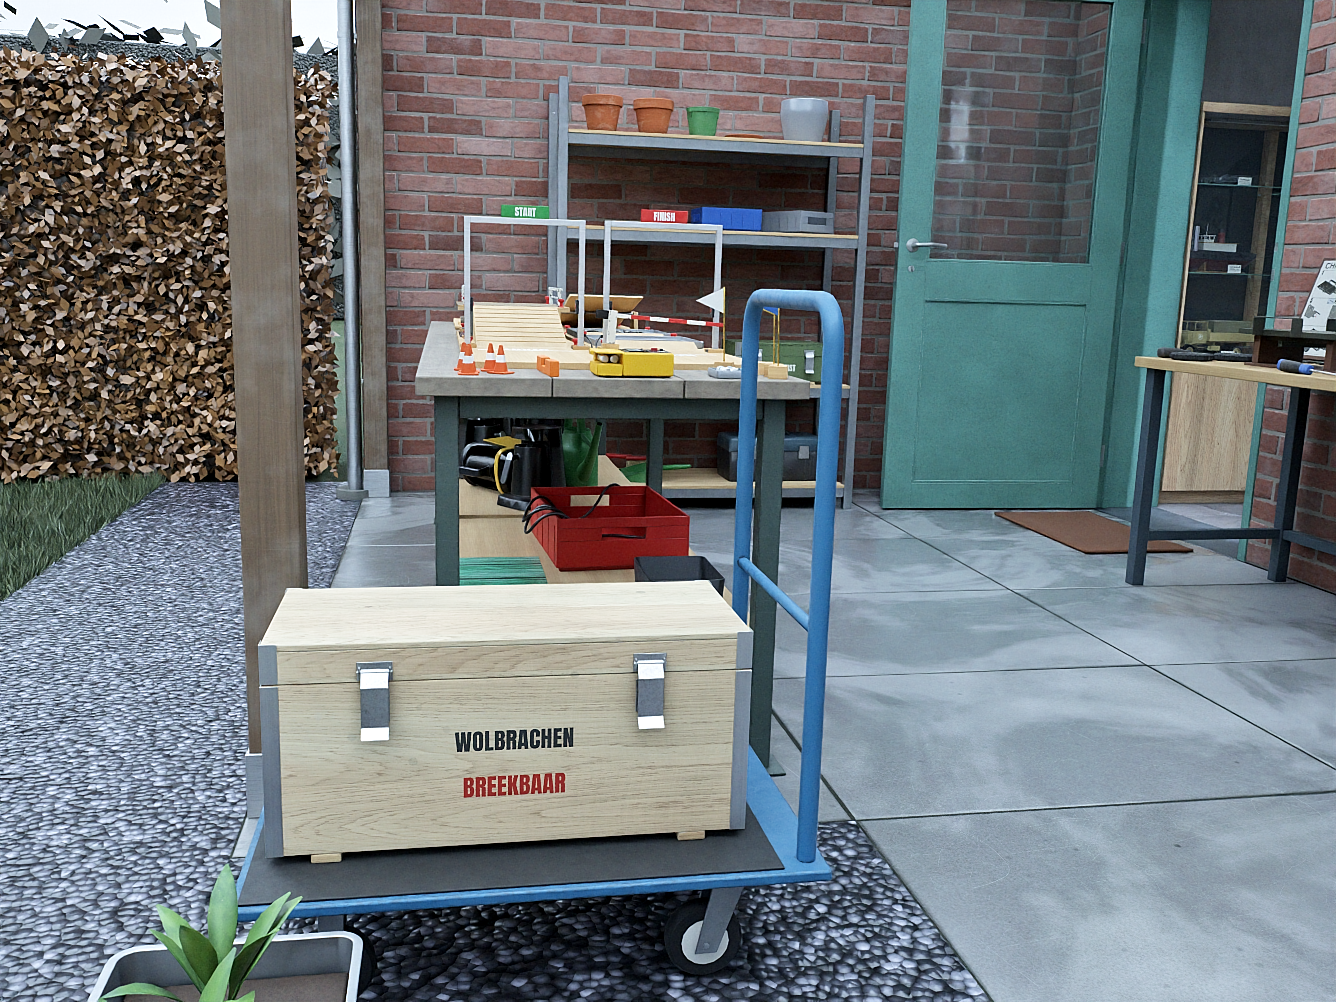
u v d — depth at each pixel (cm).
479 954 154.3
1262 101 520.1
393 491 481.2
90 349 485.0
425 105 455.7
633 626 148.7
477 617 150.7
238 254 174.6
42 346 479.6
